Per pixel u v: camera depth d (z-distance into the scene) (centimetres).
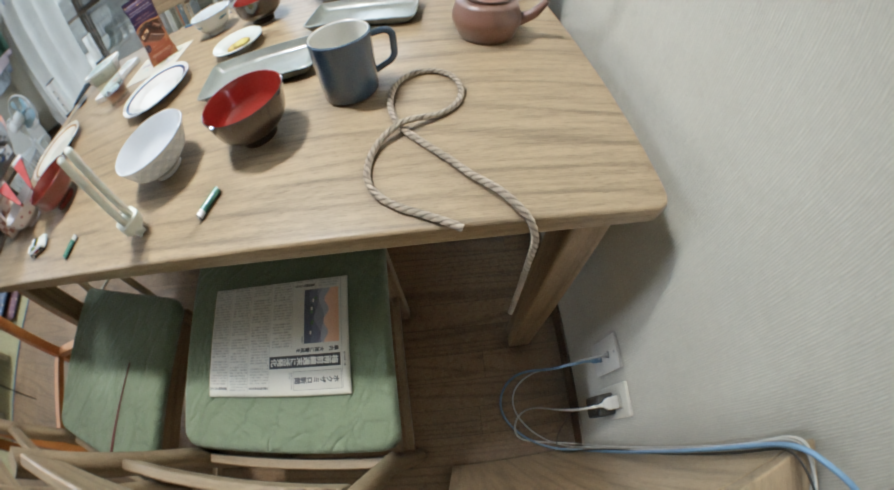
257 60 50.7
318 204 35.3
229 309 57.1
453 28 52.6
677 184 39.1
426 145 37.7
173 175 39.4
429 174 36.6
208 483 28.0
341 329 55.2
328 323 55.7
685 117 34.9
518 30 52.0
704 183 33.7
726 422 29.7
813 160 17.7
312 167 37.9
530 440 81.8
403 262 110.5
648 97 41.8
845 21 9.6
